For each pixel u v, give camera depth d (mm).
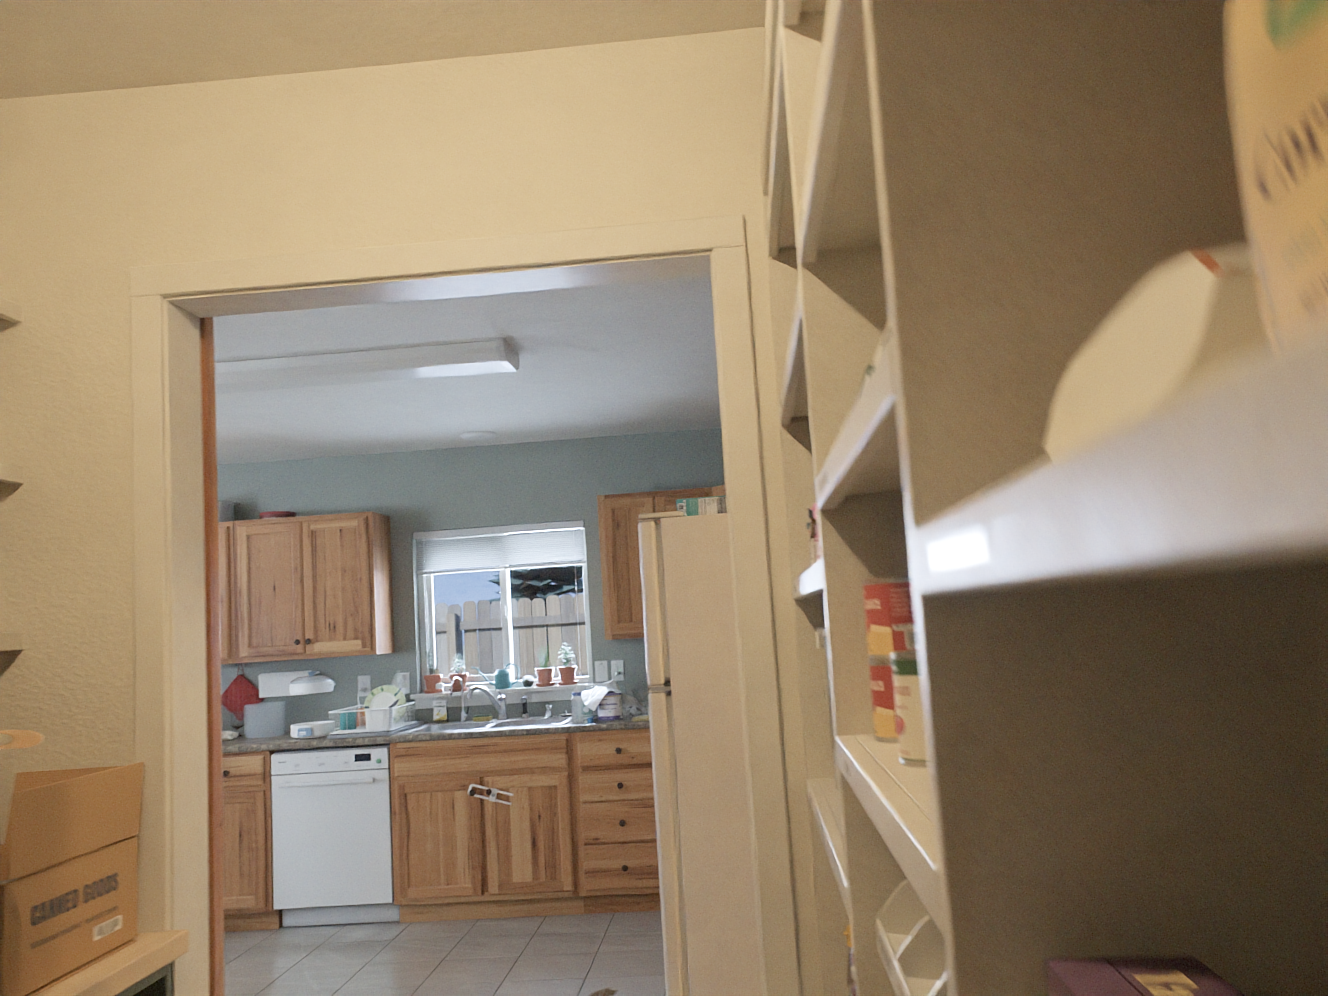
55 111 2078
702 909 2991
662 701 3058
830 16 709
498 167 1997
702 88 1981
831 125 828
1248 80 255
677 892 3009
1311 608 501
